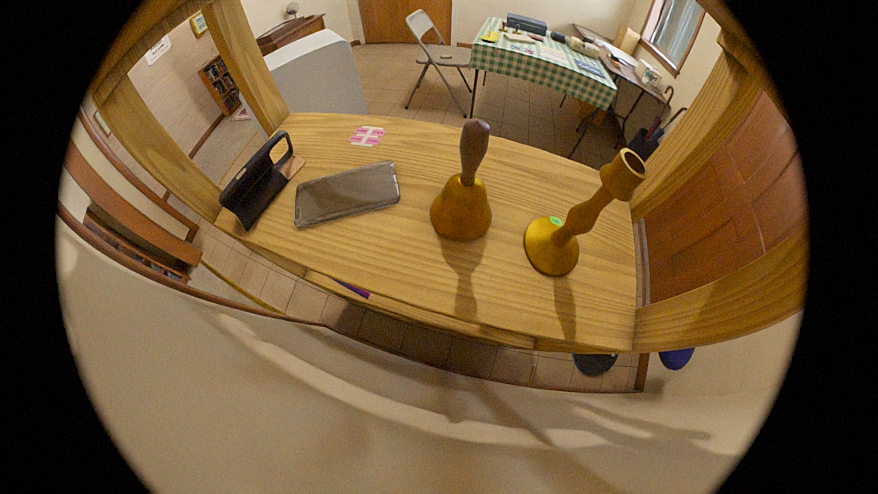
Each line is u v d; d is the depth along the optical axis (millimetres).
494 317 252
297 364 337
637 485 72
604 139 1658
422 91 1853
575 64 924
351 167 340
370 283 269
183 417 61
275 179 313
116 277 98
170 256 1064
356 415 238
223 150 1710
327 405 233
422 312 620
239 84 272
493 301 259
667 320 177
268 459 86
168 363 97
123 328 63
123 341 53
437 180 326
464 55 1354
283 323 634
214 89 1555
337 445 152
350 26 2213
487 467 172
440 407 382
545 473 153
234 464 60
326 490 84
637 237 1266
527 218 302
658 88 976
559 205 310
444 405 402
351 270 275
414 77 1972
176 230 1103
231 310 428
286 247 288
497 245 286
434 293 264
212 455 52
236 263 1218
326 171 339
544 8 1483
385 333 1078
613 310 247
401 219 302
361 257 282
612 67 950
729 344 322
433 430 261
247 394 157
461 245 287
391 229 297
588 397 713
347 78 851
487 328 600
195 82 1306
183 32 665
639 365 915
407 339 1067
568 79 946
